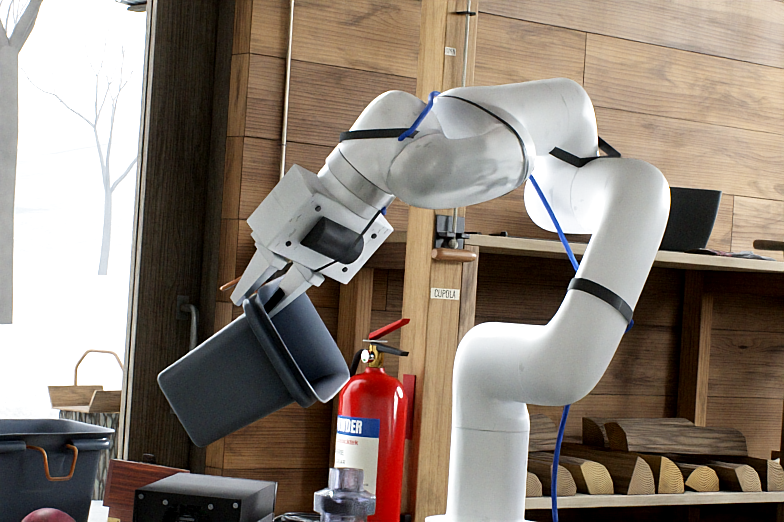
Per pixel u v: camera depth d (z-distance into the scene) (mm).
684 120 5249
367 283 4479
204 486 2154
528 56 4886
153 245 4405
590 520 5071
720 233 5356
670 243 4903
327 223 1875
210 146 4459
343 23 4516
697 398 5196
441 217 4126
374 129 1858
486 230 4814
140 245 4388
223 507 2062
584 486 4484
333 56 4501
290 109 4426
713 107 5323
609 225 1912
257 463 4396
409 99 1866
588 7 5010
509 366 1909
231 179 4378
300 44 4441
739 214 5403
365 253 1942
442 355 4145
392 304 4630
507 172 1888
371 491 4012
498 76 4824
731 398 5401
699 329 5197
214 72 4503
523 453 1962
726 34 5345
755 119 5434
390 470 4029
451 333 4160
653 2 5161
